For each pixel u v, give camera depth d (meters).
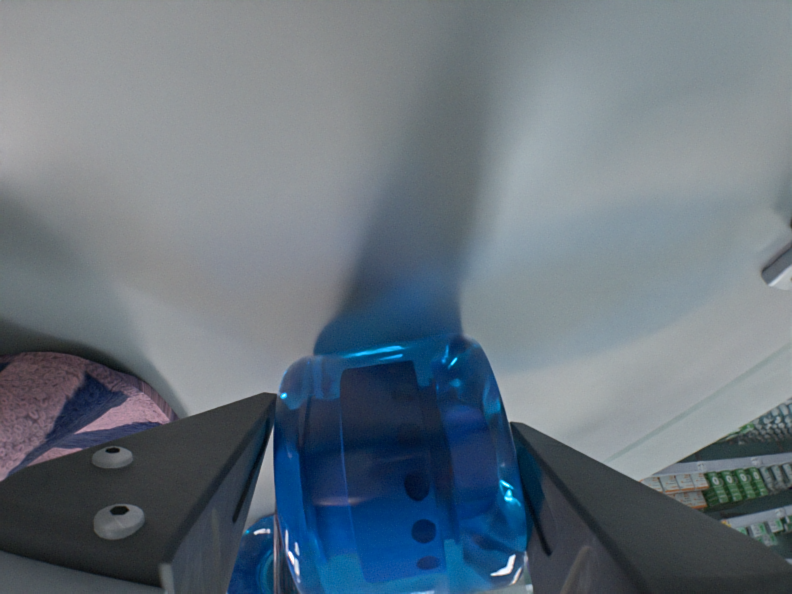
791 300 0.130
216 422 0.084
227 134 0.071
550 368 0.145
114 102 0.065
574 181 0.086
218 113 0.069
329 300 0.107
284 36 0.061
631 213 0.094
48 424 0.101
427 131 0.075
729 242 0.105
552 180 0.086
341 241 0.092
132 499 0.055
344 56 0.064
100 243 0.086
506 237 0.096
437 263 0.101
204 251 0.091
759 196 0.093
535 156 0.081
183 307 0.103
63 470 0.059
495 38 0.064
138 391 0.121
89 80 0.062
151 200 0.080
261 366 0.127
